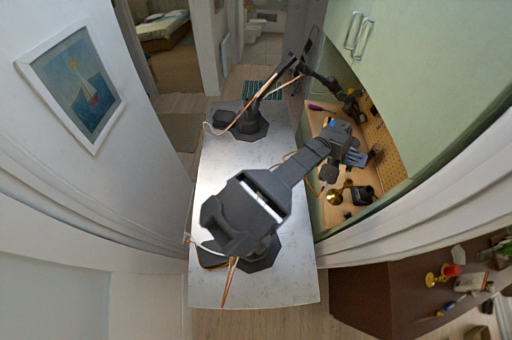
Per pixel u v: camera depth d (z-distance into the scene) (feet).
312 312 3.752
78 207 1.220
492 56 0.325
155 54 11.851
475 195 0.473
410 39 0.813
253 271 1.823
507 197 0.317
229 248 0.700
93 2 1.100
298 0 6.987
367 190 2.489
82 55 1.213
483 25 0.320
